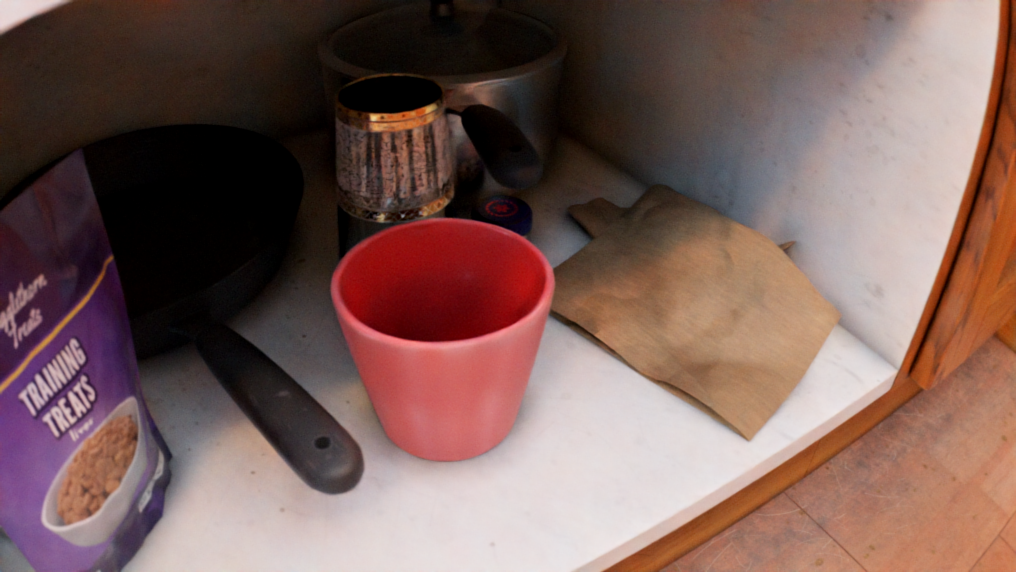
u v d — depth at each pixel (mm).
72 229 294
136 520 348
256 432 422
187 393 443
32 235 270
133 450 331
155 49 602
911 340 456
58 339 280
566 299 514
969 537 546
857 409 462
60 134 589
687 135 589
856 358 482
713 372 462
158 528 363
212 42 630
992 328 512
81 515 297
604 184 654
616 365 475
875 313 478
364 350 357
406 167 417
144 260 545
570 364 475
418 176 424
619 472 407
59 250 285
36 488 271
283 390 354
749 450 419
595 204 621
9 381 254
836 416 445
